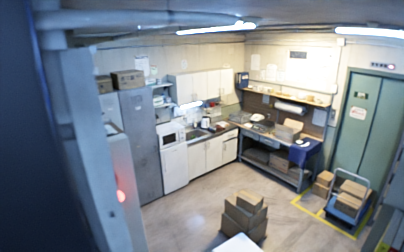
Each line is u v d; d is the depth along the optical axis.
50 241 0.149
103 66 2.786
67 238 0.157
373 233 0.558
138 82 2.731
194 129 3.956
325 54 3.006
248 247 2.085
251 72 4.237
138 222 1.679
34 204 0.136
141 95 2.695
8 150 0.118
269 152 4.193
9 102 0.112
